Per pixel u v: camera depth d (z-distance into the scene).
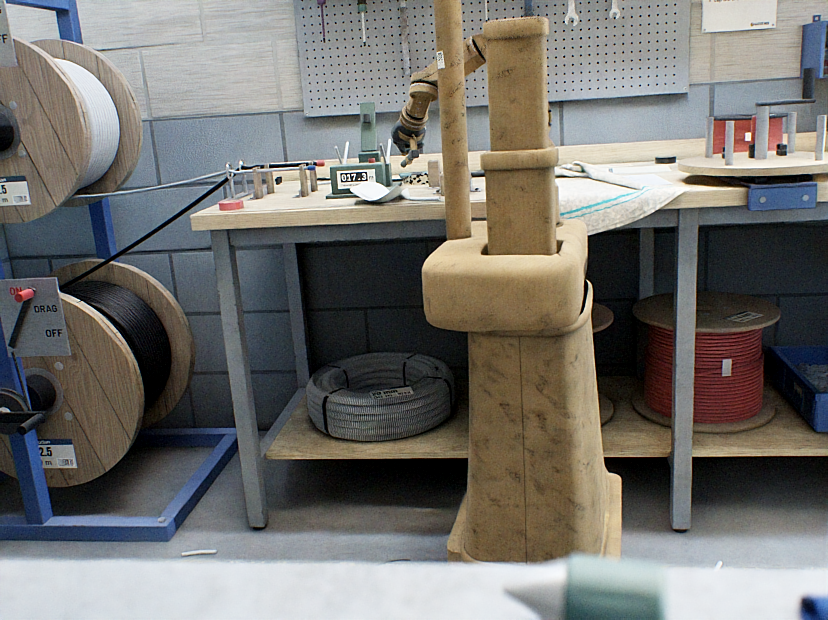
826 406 2.131
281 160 2.652
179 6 2.559
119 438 2.298
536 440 1.527
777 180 1.830
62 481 2.360
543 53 1.391
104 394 2.267
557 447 1.517
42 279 2.051
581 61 2.441
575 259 1.440
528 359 1.482
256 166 2.305
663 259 2.585
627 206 1.829
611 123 2.493
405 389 2.308
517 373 1.497
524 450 1.540
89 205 2.633
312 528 2.236
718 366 2.191
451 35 1.514
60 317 2.073
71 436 2.316
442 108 1.558
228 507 2.384
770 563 1.938
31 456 2.207
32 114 2.112
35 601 0.481
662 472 2.416
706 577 0.460
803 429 2.183
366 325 2.769
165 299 2.582
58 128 2.114
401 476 2.503
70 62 2.370
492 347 1.493
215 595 0.475
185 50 2.594
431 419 2.324
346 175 2.089
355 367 2.571
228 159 2.672
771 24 2.360
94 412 2.286
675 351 1.971
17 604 0.479
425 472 2.519
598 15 2.401
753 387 2.227
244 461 2.189
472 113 2.538
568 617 0.400
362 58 2.517
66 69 2.271
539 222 1.452
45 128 2.118
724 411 2.215
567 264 1.420
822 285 2.545
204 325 2.842
